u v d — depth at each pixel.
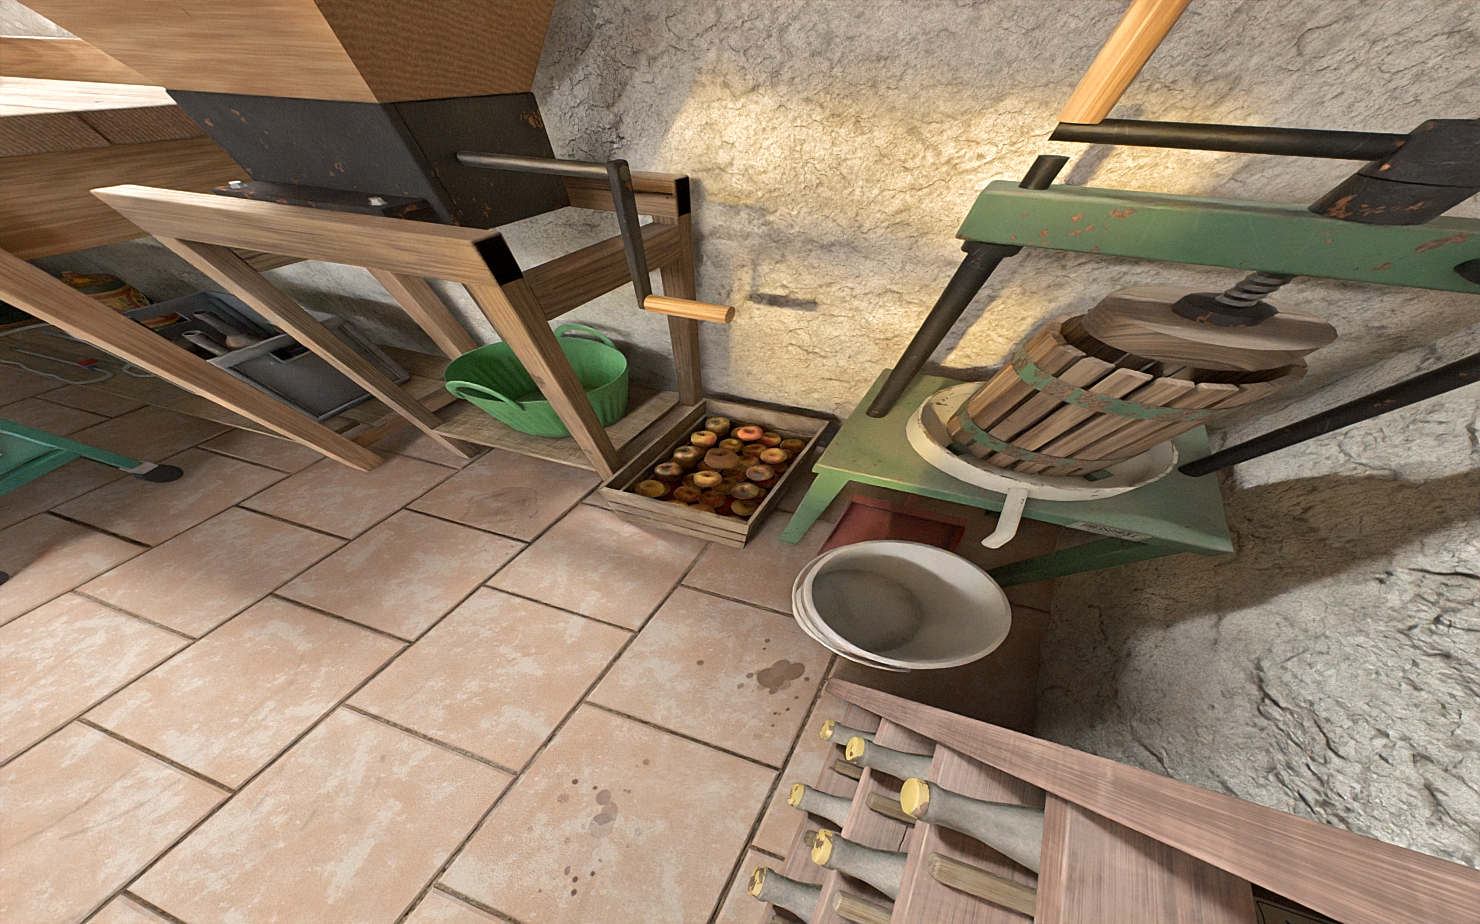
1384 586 0.422
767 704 0.727
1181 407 0.368
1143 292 0.386
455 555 0.921
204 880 0.565
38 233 0.538
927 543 0.963
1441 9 0.319
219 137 0.444
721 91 0.491
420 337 1.259
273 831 0.601
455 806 0.624
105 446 1.138
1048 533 0.991
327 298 1.203
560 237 0.756
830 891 0.398
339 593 0.855
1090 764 0.227
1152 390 0.357
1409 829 0.322
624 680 0.749
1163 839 0.179
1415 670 0.375
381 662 0.763
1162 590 0.643
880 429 0.593
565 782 0.646
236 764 0.654
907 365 0.498
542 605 0.847
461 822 0.612
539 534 0.967
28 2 0.345
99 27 0.353
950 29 0.397
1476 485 0.411
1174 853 0.228
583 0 0.453
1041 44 0.390
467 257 0.396
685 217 0.613
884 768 0.428
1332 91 0.368
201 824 0.609
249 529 0.960
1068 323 0.438
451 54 0.373
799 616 0.643
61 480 1.052
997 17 0.382
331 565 0.899
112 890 0.558
